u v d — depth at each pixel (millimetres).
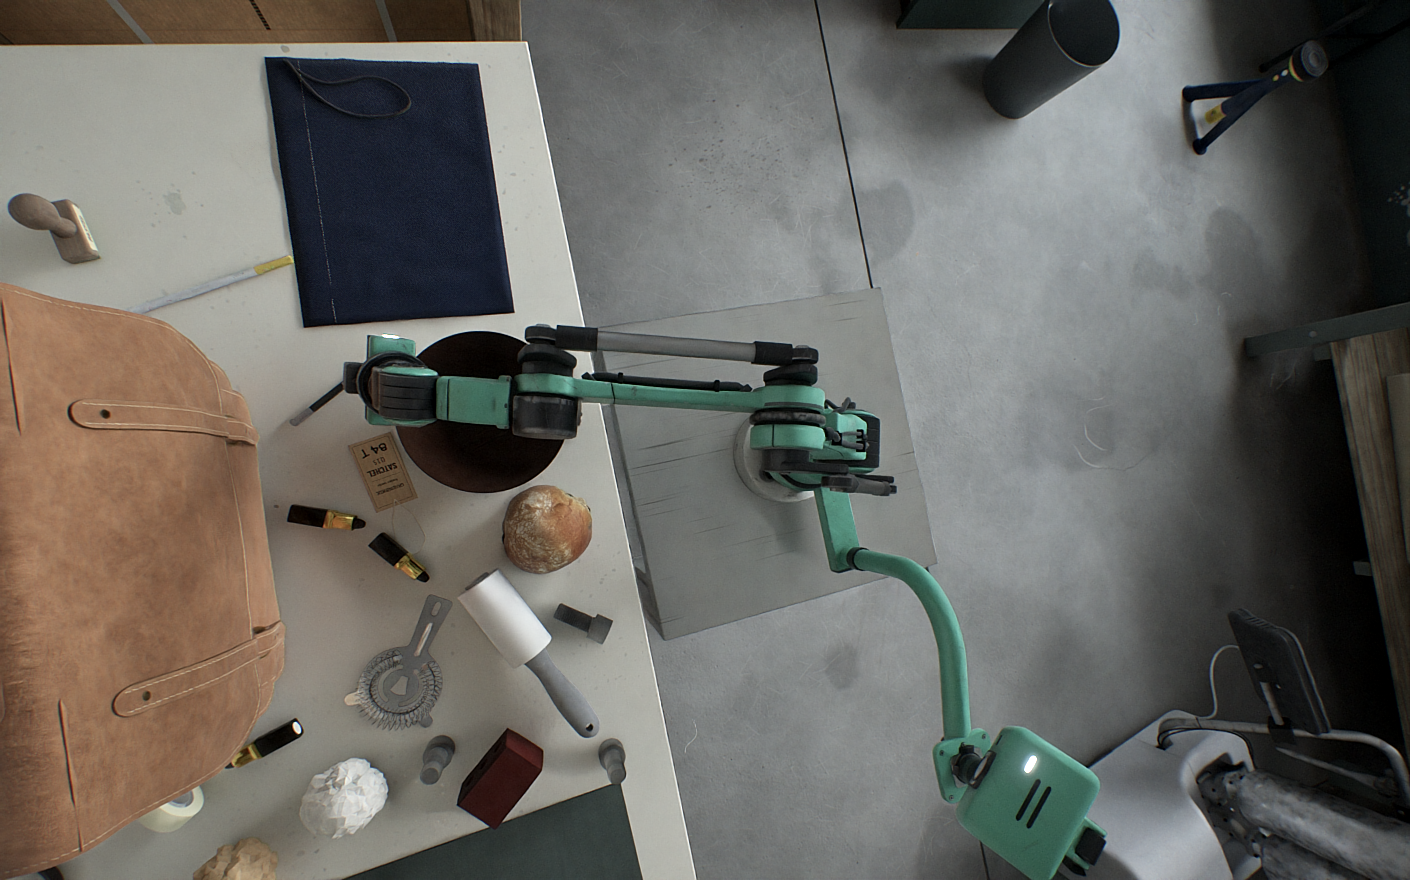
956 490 1775
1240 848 1789
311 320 648
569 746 699
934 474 1758
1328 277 2212
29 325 384
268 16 866
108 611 402
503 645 641
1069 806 441
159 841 597
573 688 673
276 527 633
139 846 593
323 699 638
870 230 1737
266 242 642
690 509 844
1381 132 2170
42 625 368
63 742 370
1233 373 2073
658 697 728
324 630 641
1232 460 2056
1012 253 1860
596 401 489
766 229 1655
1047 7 1594
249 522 567
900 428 934
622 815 707
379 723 650
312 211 652
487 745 677
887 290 1743
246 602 517
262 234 641
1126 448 1942
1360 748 2156
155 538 434
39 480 376
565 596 705
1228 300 2081
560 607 686
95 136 607
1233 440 2061
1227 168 2105
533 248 712
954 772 585
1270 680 1559
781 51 1688
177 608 442
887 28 1778
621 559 723
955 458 1778
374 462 657
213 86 635
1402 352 1936
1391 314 1730
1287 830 1529
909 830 1692
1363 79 2187
